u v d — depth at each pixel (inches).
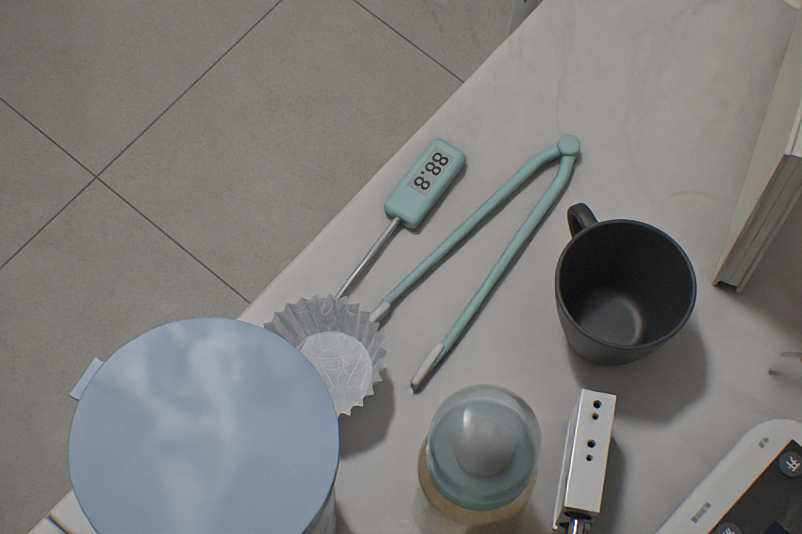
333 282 39.72
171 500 30.72
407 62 80.57
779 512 35.68
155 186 77.54
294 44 80.81
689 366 39.10
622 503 37.73
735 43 42.67
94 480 30.84
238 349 31.95
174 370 31.74
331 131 78.95
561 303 36.47
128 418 31.33
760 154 38.95
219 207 77.19
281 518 30.64
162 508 30.66
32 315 74.80
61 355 74.07
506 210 40.60
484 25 81.52
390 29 81.29
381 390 38.66
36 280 75.48
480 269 39.96
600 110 41.79
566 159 40.73
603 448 35.86
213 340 32.01
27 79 79.63
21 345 74.21
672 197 40.87
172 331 32.06
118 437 31.18
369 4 81.83
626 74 42.23
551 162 41.17
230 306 75.23
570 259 37.59
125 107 79.17
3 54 80.14
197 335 32.04
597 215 40.62
